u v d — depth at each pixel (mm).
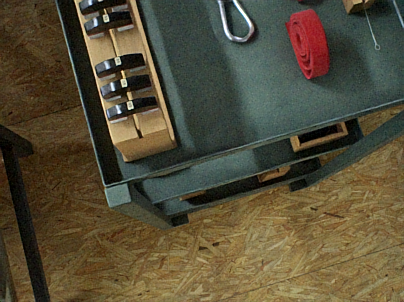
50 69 1564
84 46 667
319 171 1202
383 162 1512
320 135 958
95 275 1449
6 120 1533
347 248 1465
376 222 1479
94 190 1495
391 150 1519
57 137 1524
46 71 1562
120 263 1456
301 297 1439
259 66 662
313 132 945
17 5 1603
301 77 660
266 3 679
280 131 646
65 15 674
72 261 1456
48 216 1480
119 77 542
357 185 1499
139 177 610
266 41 669
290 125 648
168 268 1453
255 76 660
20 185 1326
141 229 1474
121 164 638
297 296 1440
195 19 674
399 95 655
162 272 1451
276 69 661
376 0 680
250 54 665
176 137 644
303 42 619
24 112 1538
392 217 1482
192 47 667
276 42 668
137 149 585
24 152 1464
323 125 633
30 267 1287
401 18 674
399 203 1490
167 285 1445
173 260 1458
